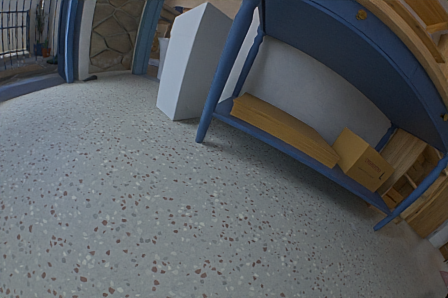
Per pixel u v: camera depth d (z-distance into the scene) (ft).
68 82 1.953
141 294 0.486
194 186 1.342
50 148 0.886
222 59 1.332
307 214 1.503
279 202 1.543
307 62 2.425
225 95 3.438
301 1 0.817
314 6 0.787
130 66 3.780
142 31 3.146
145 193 1.075
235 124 1.683
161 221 0.939
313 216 1.501
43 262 0.300
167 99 2.171
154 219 0.929
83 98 1.817
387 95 1.243
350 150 1.859
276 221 1.290
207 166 1.650
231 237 1.021
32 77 1.595
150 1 2.607
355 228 1.497
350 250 1.112
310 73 2.511
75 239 0.536
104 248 0.603
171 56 1.865
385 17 0.449
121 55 3.187
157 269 0.650
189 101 2.221
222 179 1.559
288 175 2.125
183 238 0.894
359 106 2.325
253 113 1.759
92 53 2.309
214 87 1.509
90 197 0.812
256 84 3.066
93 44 2.188
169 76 2.003
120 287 0.466
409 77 0.602
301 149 1.756
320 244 1.143
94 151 1.158
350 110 2.468
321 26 1.044
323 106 2.715
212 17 1.423
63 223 0.556
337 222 1.519
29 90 1.282
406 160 1.547
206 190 1.354
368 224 1.678
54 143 0.952
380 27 0.563
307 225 1.346
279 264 0.894
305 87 2.695
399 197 1.795
